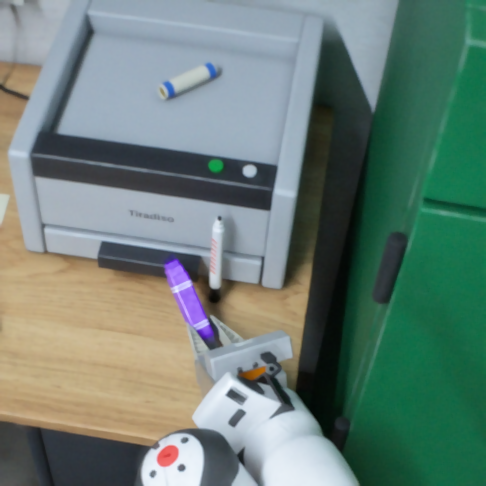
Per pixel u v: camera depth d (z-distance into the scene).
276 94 1.239
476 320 0.855
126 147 1.129
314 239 1.316
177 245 1.223
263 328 1.234
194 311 1.161
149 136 1.189
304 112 1.174
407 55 1.024
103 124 1.196
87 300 1.245
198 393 1.179
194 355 1.133
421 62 0.871
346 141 1.518
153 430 1.150
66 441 1.705
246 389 0.957
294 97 1.187
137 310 1.240
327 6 1.309
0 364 1.188
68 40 1.227
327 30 1.344
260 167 1.121
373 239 1.111
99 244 1.233
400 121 0.995
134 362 1.198
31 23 1.414
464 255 0.786
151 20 1.260
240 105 1.225
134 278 1.266
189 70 1.256
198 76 1.225
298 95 1.189
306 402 2.051
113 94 1.226
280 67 1.268
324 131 1.428
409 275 0.819
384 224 1.003
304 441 0.929
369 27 1.327
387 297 0.854
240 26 1.259
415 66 0.921
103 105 1.214
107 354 1.203
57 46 1.220
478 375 0.926
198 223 1.178
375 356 0.929
